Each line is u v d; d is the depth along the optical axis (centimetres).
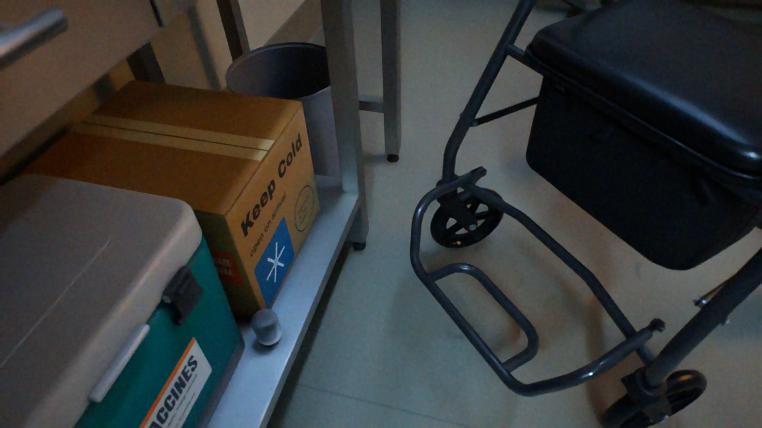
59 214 54.2
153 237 51.4
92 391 43.1
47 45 26.9
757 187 53.9
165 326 52.6
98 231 52.0
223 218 60.8
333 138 107.1
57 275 47.9
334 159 111.5
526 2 76.8
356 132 89.3
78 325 44.0
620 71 63.4
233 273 69.9
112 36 31.1
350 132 88.2
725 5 189.6
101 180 65.4
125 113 76.7
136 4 32.7
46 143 84.6
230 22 116.6
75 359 41.7
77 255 49.7
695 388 76.5
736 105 56.5
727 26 70.4
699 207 62.4
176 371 56.4
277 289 81.1
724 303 56.4
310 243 89.9
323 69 112.4
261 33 151.1
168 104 78.3
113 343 45.0
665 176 63.9
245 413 67.9
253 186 66.6
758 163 52.5
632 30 69.8
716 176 55.3
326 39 76.1
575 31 70.9
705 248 67.2
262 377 71.6
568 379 65.3
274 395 70.3
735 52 64.4
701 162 56.2
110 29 30.9
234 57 123.5
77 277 47.8
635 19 72.4
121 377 46.9
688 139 56.8
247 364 73.1
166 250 50.7
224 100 78.8
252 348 75.0
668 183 63.9
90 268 48.7
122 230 52.3
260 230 71.0
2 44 20.3
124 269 48.5
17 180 58.5
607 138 69.7
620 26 70.9
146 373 50.8
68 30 28.0
